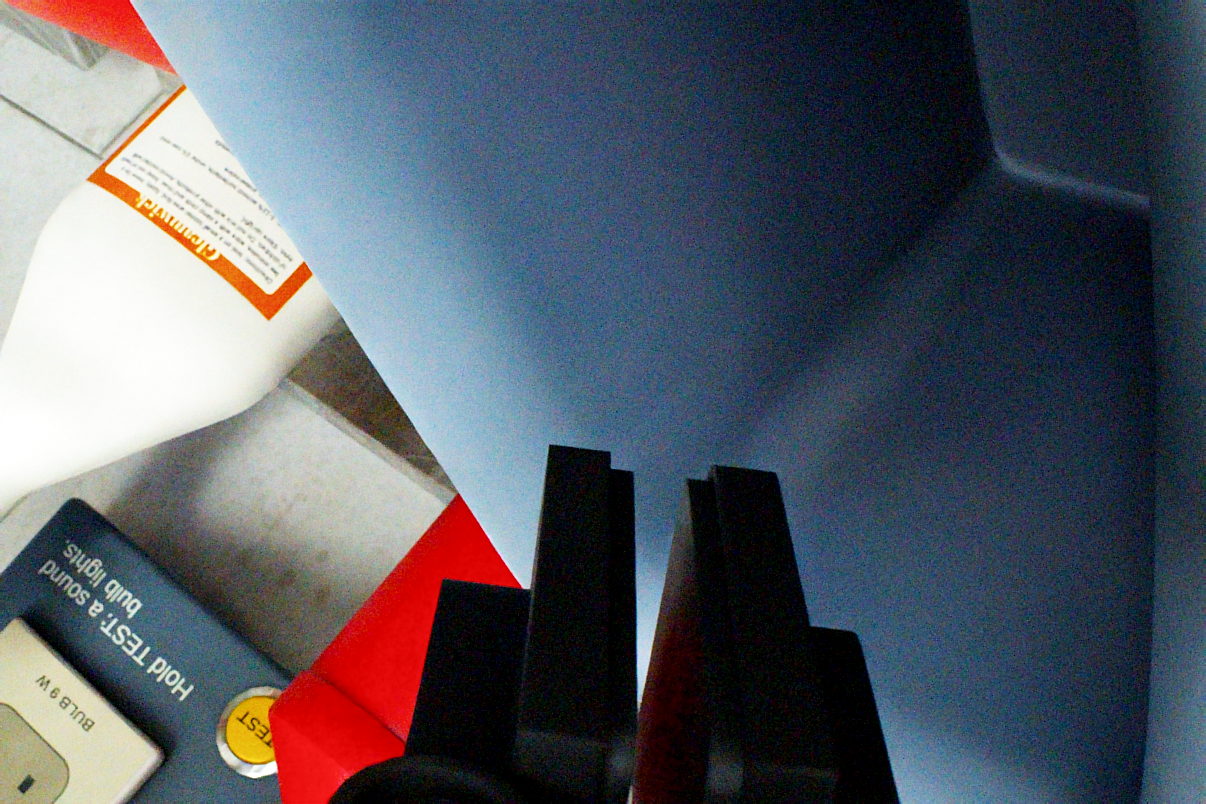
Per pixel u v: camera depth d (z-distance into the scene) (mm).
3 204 683
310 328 458
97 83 706
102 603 507
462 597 102
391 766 76
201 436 589
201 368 444
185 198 455
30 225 671
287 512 562
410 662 374
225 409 458
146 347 444
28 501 597
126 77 702
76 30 365
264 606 546
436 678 92
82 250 457
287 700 390
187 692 482
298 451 574
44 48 679
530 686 79
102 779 465
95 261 454
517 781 77
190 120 469
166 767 472
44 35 662
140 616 501
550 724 76
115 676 492
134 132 479
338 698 375
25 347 455
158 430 454
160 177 460
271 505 566
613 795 77
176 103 477
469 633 97
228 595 552
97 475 594
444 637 97
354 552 546
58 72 717
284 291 447
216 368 444
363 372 560
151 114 483
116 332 447
